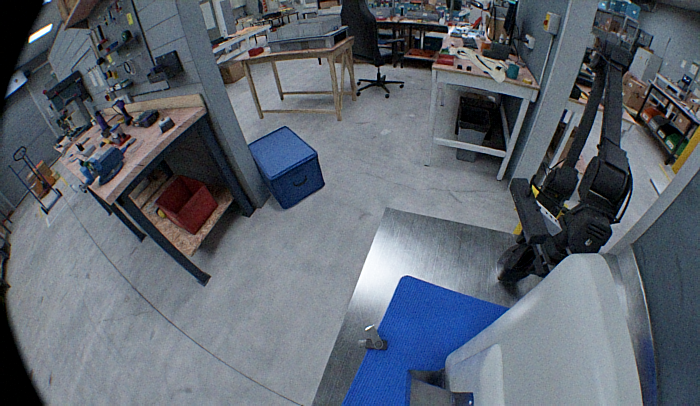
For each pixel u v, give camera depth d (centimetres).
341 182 195.9
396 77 349.8
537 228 32.6
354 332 42.1
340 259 150.5
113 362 83.9
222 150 137.7
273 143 181.2
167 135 92.2
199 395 87.8
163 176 179.8
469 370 16.2
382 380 35.9
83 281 117.1
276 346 113.2
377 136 238.8
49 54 96.2
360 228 166.2
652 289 35.0
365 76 354.9
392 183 194.5
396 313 44.1
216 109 115.8
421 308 44.7
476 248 53.8
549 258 38.7
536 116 138.7
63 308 94.0
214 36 577.3
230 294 131.2
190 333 111.0
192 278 135.9
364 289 47.9
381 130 246.1
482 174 201.7
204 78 100.8
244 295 131.6
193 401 84.7
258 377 100.7
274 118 274.1
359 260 150.1
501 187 191.5
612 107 34.8
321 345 115.4
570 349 7.3
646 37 418.5
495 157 217.7
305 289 136.6
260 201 175.7
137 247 148.6
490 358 13.5
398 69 376.4
